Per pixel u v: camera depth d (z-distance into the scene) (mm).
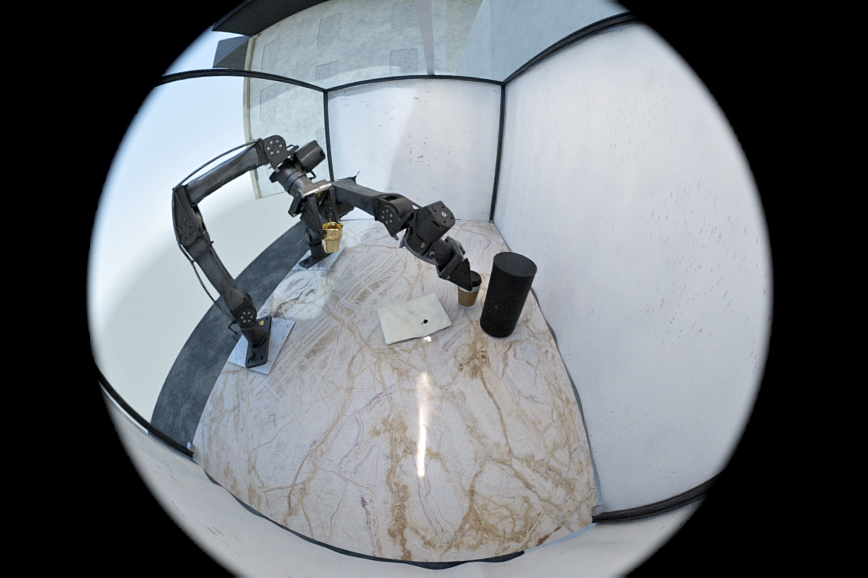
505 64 801
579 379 387
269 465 237
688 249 127
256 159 274
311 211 388
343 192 486
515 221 847
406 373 447
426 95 753
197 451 171
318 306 607
